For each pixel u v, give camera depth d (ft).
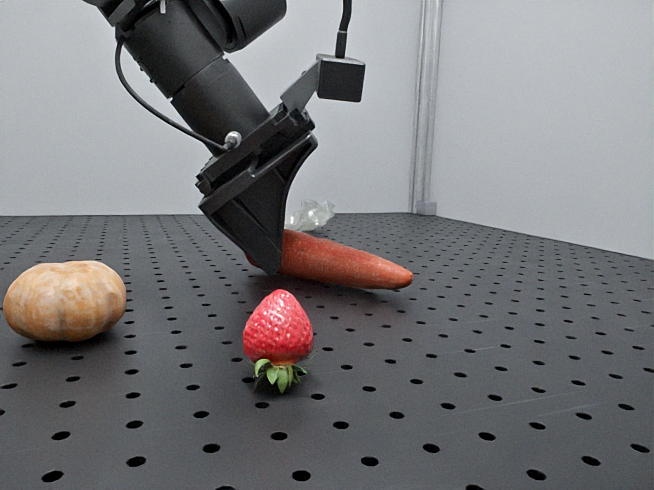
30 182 2.524
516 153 2.548
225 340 0.931
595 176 2.128
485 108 2.754
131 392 0.718
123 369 0.792
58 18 2.449
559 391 0.768
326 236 2.231
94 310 0.863
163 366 0.809
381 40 3.082
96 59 2.538
